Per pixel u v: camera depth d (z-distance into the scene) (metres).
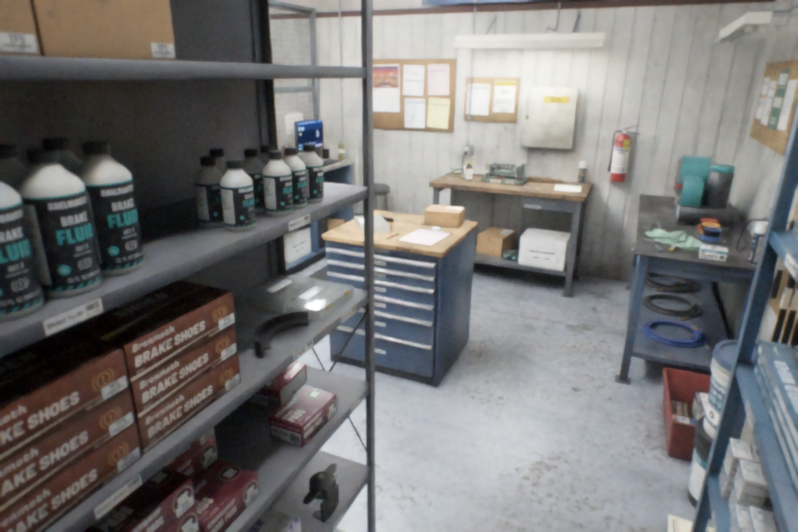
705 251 2.980
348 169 5.737
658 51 4.359
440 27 5.009
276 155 1.237
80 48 0.757
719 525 1.268
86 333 0.946
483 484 2.521
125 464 0.939
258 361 1.300
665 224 3.682
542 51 4.713
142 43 0.846
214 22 1.443
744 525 1.159
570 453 2.733
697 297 4.112
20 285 0.728
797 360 1.174
